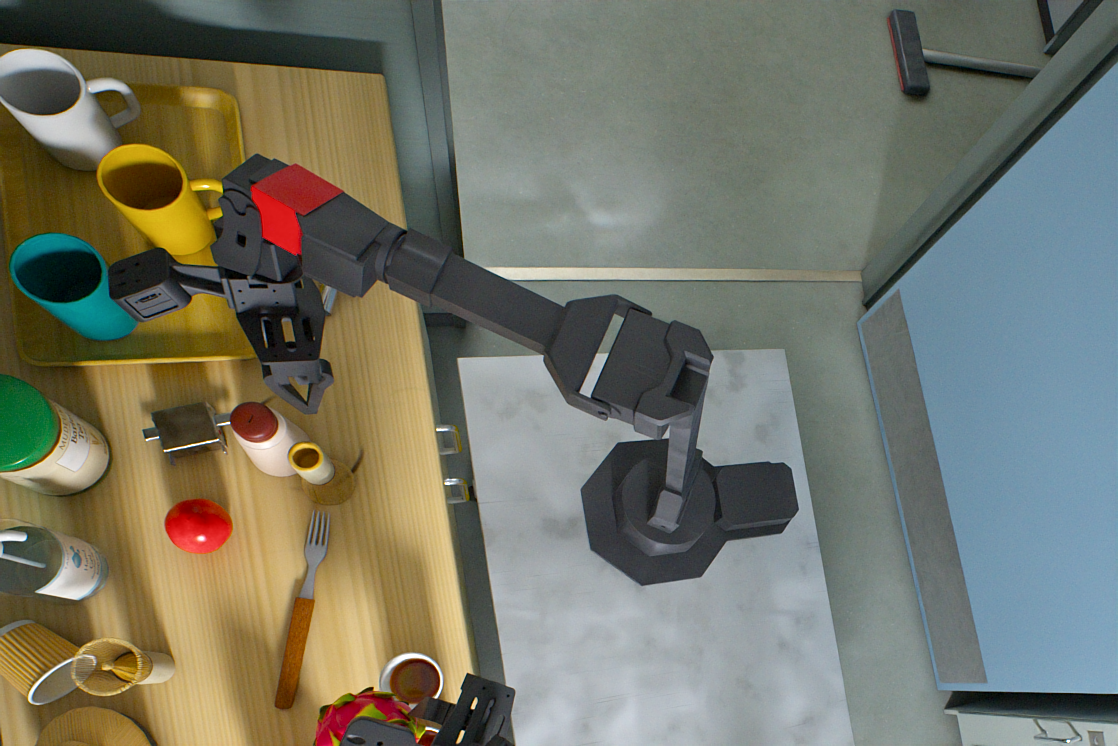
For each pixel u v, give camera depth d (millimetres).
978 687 1901
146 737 739
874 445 2103
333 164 884
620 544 1045
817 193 2126
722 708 1082
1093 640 1502
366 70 980
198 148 829
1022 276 1492
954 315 1712
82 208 783
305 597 821
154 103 817
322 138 883
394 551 865
